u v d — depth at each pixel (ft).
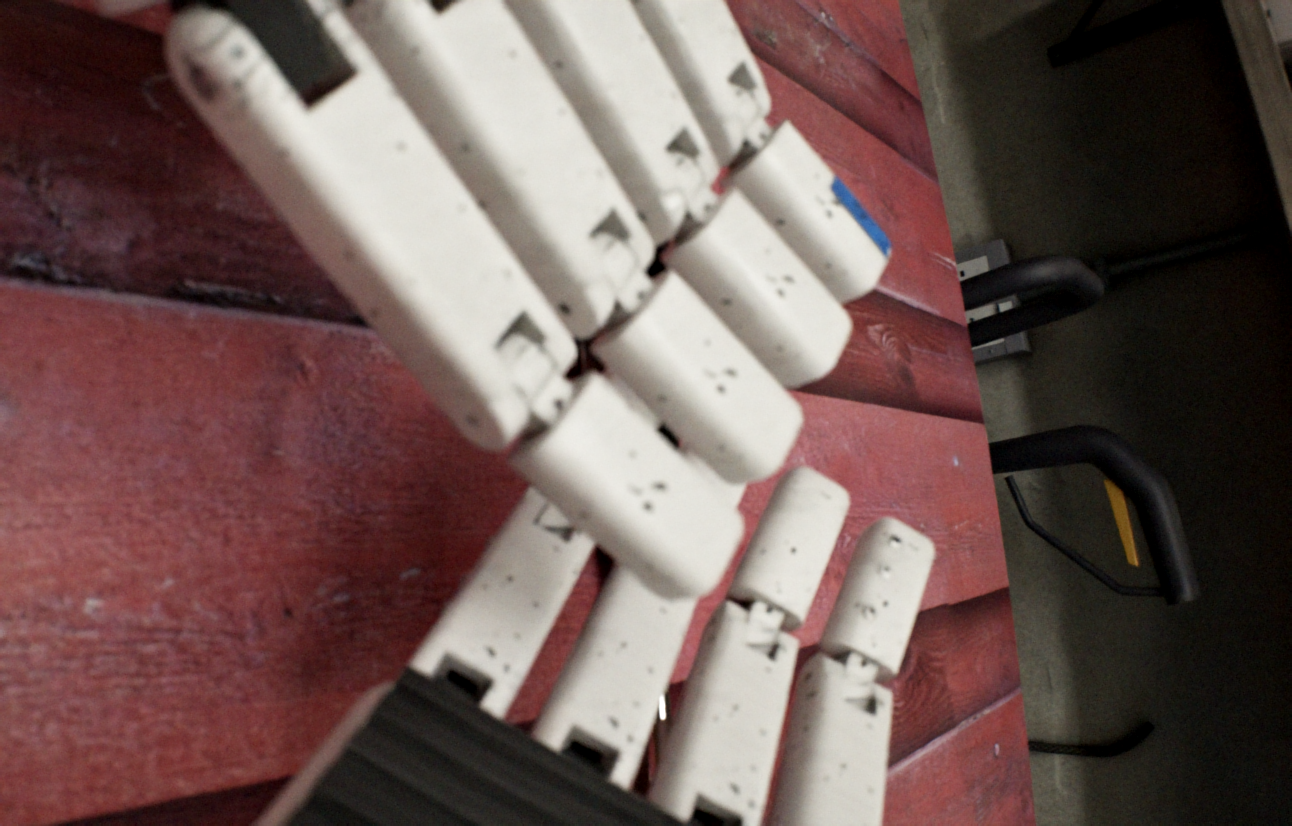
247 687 0.486
